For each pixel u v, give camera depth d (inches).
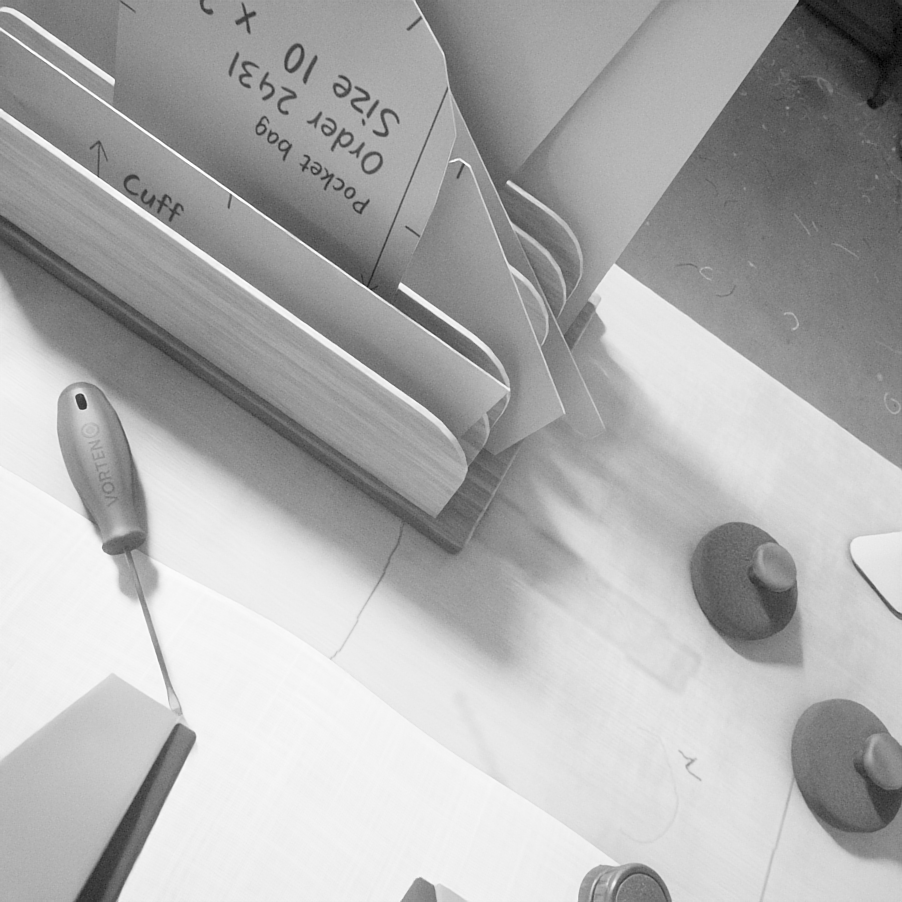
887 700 16.93
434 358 12.37
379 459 14.03
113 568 13.13
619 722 14.85
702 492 17.58
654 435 17.79
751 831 14.82
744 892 14.32
